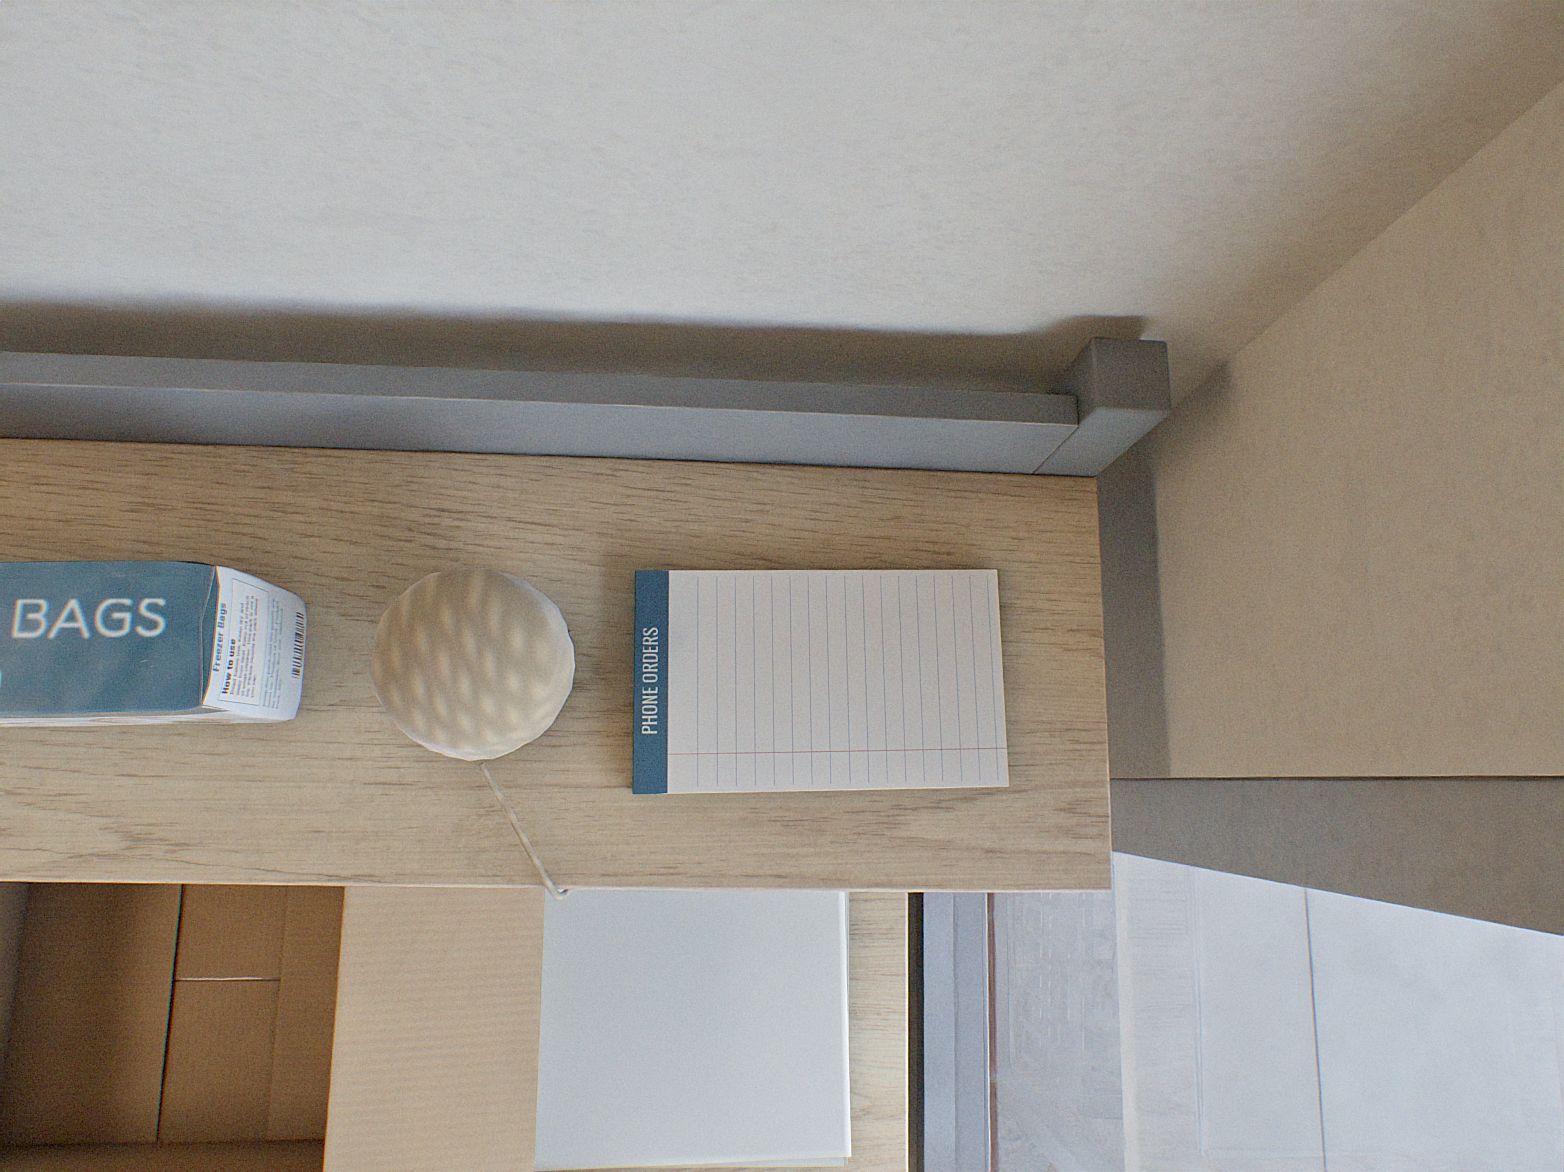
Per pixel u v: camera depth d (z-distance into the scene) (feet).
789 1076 3.094
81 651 1.220
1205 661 1.606
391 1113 2.320
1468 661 1.023
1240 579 1.501
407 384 1.369
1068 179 1.092
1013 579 1.625
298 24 0.874
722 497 1.611
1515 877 1.052
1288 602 1.367
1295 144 1.021
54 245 1.250
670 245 1.244
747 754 1.504
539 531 1.576
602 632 1.554
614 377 1.395
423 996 2.387
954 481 1.649
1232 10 0.844
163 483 1.542
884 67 0.923
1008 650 1.601
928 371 1.620
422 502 1.570
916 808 1.542
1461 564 1.037
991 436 1.488
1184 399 1.708
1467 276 1.037
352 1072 2.312
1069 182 1.097
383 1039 2.344
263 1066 3.032
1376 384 1.185
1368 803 1.303
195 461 1.553
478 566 1.558
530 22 0.871
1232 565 1.526
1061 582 1.631
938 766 1.524
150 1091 2.982
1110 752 2.000
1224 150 1.034
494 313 1.434
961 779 1.523
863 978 3.238
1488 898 1.089
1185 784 1.838
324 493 1.560
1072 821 1.557
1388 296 1.166
